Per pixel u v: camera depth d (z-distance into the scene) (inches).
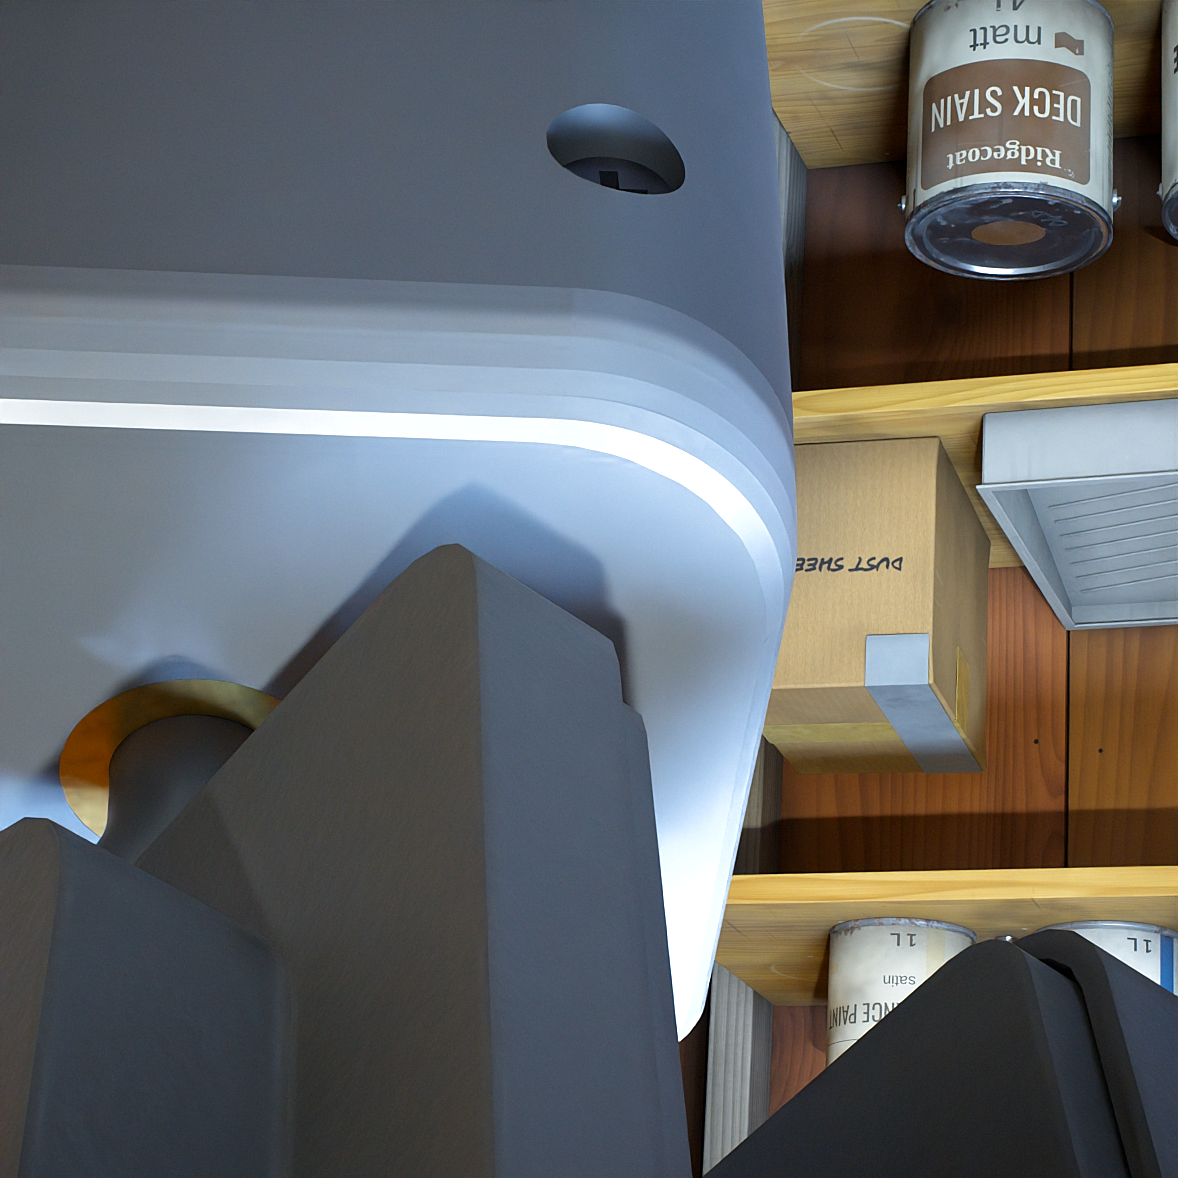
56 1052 2.75
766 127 4.70
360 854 3.08
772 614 4.17
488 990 2.69
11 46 4.32
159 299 3.95
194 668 4.16
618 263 4.11
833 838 101.56
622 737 3.18
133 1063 2.81
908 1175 3.55
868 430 91.66
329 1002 2.96
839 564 91.23
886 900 85.15
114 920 2.94
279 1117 2.90
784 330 4.40
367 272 4.03
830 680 90.14
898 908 85.89
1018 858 99.21
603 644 3.30
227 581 4.05
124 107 4.24
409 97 4.33
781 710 92.70
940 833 100.37
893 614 90.25
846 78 103.33
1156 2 97.34
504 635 3.16
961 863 99.80
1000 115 95.04
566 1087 2.67
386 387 3.90
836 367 107.18
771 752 101.47
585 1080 2.69
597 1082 2.70
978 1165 3.45
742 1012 97.95
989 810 100.07
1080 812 99.01
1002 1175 3.41
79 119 4.21
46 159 4.14
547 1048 2.69
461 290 4.02
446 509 3.98
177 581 4.04
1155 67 101.30
